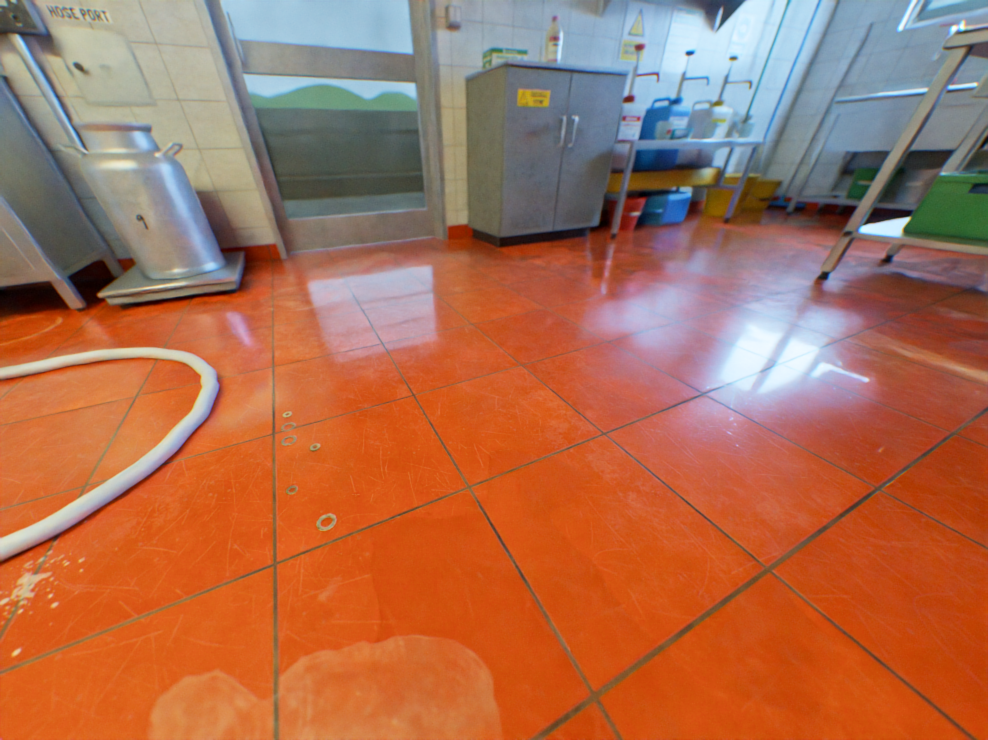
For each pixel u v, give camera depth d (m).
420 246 2.331
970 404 0.809
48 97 1.404
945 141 2.260
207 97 1.631
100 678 0.411
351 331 1.216
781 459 0.678
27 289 1.700
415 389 0.906
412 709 0.382
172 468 0.690
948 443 0.705
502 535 0.555
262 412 0.837
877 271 1.672
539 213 2.168
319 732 0.369
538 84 1.771
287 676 0.409
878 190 1.363
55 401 0.893
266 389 0.920
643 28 2.297
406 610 0.466
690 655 0.418
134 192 1.320
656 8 2.270
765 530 0.553
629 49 2.331
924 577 0.488
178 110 1.613
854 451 0.692
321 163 2.052
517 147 1.894
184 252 1.489
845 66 2.908
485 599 0.475
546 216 2.200
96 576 0.513
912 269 1.688
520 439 0.740
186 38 1.511
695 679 0.399
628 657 0.418
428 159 2.266
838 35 2.896
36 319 1.369
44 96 1.401
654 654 0.420
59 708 0.389
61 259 1.395
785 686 0.392
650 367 0.975
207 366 0.968
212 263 1.594
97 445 0.751
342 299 1.491
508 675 0.406
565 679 0.402
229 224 1.919
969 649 0.418
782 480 0.635
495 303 1.416
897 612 0.453
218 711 0.384
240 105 1.746
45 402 0.890
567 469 0.667
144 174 1.313
